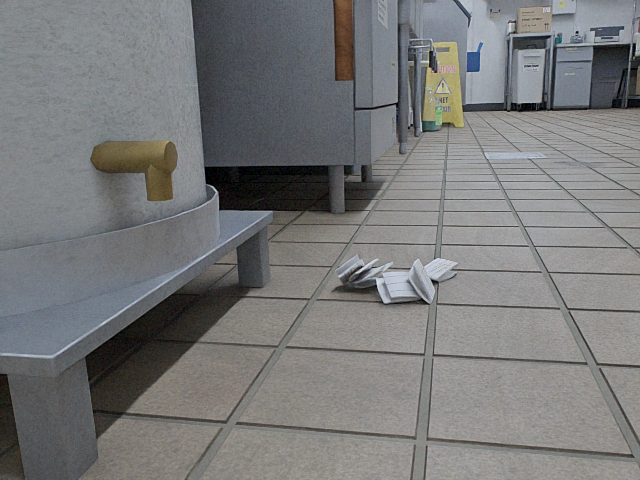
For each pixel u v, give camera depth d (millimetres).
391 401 508
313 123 1259
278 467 423
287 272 894
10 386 398
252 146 1298
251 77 1262
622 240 1022
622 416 477
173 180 569
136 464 432
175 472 421
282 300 771
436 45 4417
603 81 7374
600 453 428
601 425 461
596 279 813
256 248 813
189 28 609
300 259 964
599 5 7184
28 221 459
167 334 672
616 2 7140
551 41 6858
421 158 2396
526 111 7173
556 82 6957
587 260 903
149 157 473
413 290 750
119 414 506
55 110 458
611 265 874
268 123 1279
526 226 1144
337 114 1244
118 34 491
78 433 416
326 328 673
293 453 439
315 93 1243
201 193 640
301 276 872
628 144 2680
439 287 802
